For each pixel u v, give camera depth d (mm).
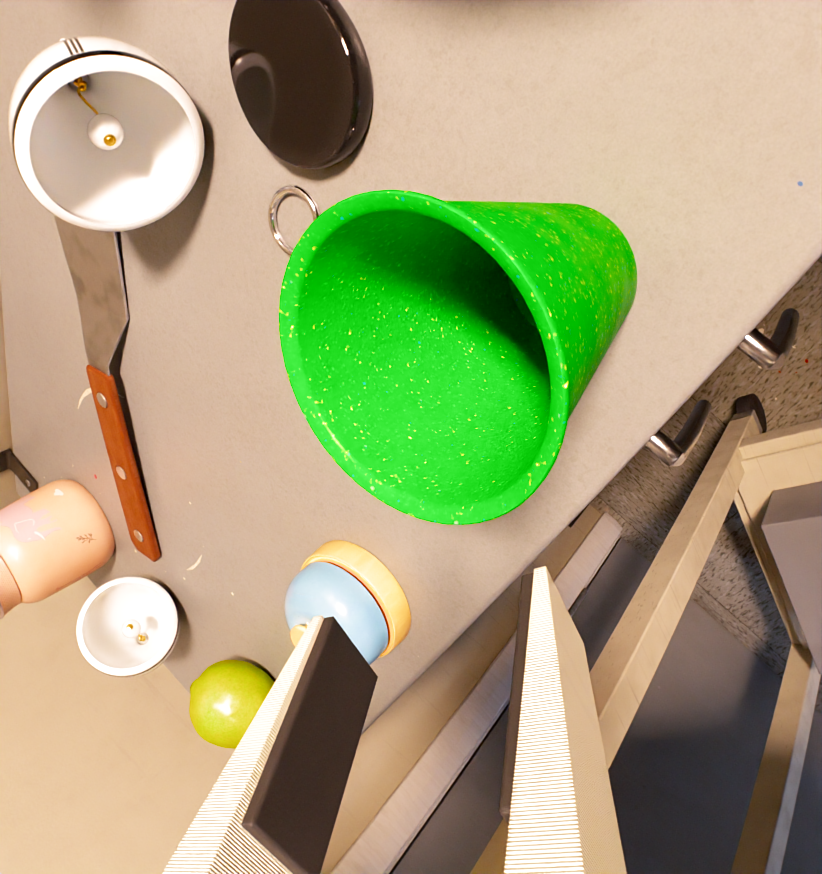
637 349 232
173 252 363
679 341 222
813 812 1080
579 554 1245
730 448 933
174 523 505
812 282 961
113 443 481
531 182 228
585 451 262
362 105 244
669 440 540
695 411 599
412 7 225
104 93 323
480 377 220
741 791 1053
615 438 252
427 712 935
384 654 382
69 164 313
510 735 66
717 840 977
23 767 698
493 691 983
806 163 178
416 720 920
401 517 344
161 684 817
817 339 990
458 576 338
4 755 698
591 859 53
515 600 1131
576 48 201
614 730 552
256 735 81
